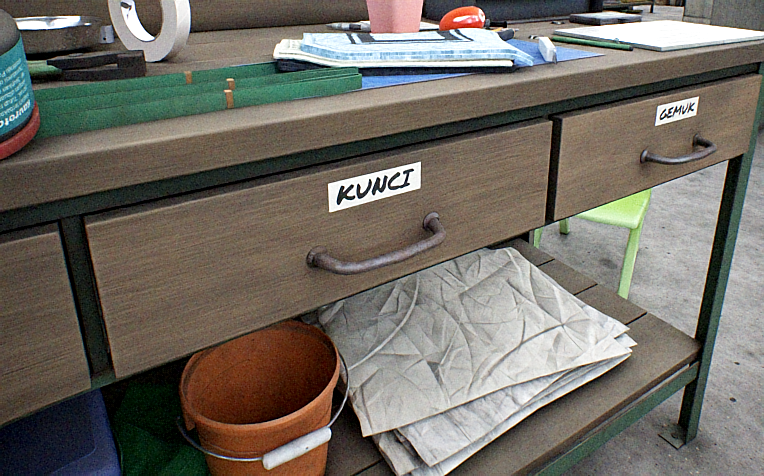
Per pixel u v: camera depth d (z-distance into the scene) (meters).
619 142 0.725
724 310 1.606
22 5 0.799
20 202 0.360
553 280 1.240
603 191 0.734
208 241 0.446
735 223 1.017
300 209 0.485
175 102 0.448
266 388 0.899
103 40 0.824
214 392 0.838
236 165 0.459
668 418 1.230
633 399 0.998
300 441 0.693
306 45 0.583
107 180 0.386
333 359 0.817
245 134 0.433
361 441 0.895
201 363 0.813
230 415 0.869
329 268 0.488
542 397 0.951
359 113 0.485
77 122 0.410
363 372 0.942
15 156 0.363
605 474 1.097
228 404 0.864
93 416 0.715
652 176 0.792
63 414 0.718
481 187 0.604
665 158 0.745
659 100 0.751
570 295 1.188
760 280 1.755
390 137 0.539
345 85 0.530
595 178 0.717
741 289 1.707
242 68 0.575
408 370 0.947
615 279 1.762
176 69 0.638
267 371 0.894
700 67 0.775
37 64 0.565
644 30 0.925
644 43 0.788
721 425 1.214
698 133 0.830
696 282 1.745
